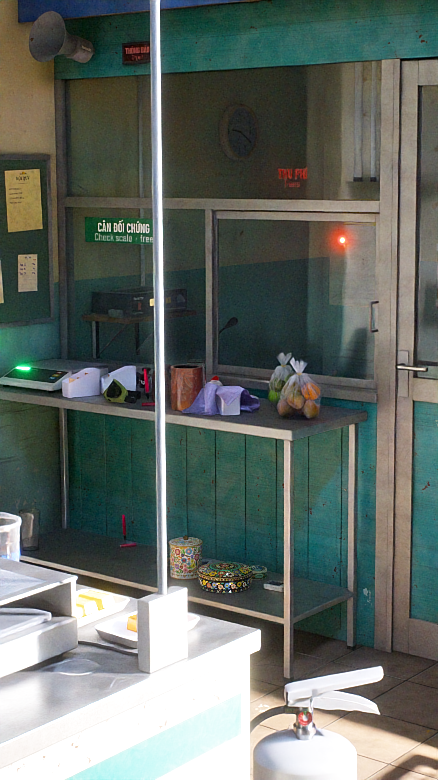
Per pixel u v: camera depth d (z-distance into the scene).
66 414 5.719
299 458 5.055
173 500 5.468
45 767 2.120
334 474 4.967
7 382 5.360
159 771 2.342
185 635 2.364
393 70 4.603
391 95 4.620
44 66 5.528
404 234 4.669
